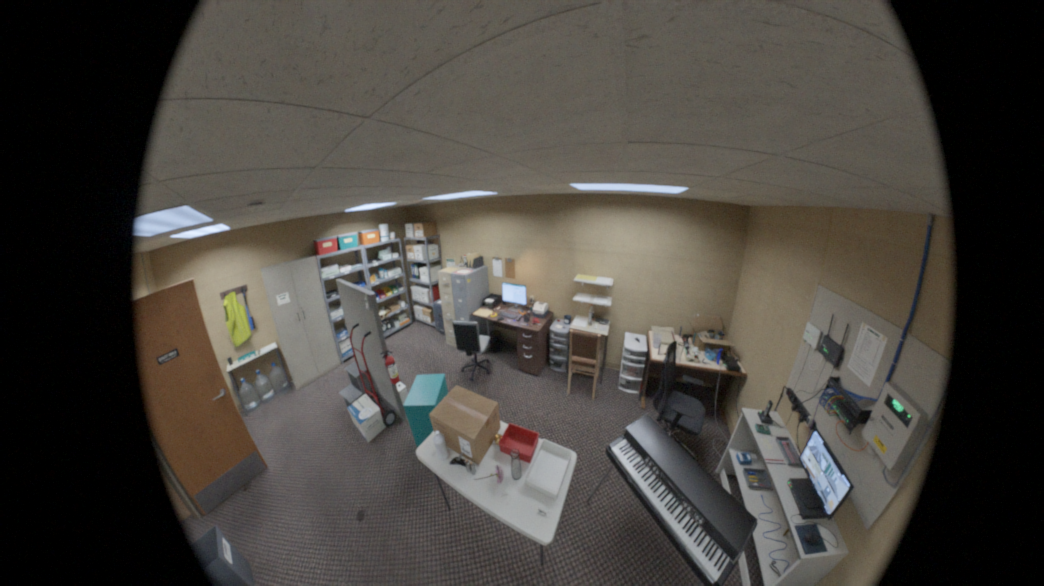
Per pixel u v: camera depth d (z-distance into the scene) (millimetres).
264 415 1817
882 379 454
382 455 1956
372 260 4035
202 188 309
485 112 502
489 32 240
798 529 605
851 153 281
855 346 682
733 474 1658
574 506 1701
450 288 3815
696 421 1840
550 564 1280
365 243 3681
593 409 2795
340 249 3213
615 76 339
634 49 264
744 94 292
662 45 242
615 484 1860
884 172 247
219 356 1445
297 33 132
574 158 1032
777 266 1656
